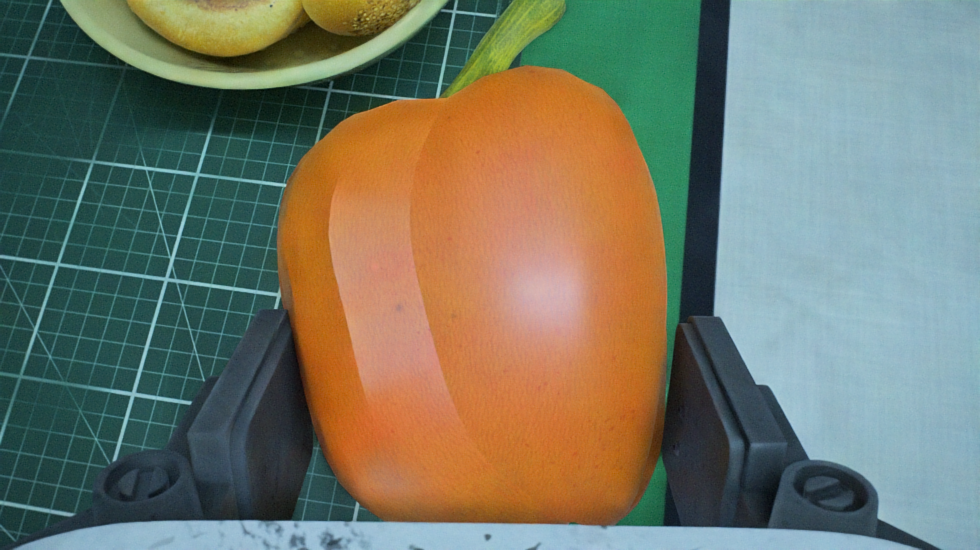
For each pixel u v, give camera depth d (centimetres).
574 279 12.1
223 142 37.1
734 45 38.5
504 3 39.2
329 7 30.9
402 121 13.3
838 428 32.5
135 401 33.3
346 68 30.1
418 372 12.2
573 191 12.4
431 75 38.0
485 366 12.1
